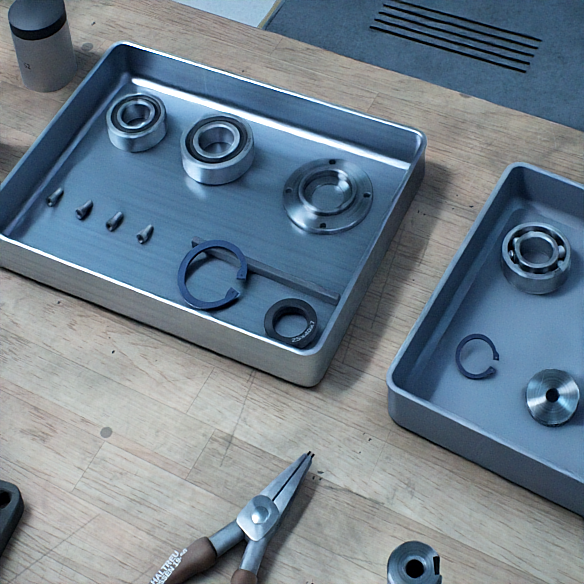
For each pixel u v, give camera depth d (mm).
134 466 841
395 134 992
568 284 913
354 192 975
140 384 885
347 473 827
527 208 964
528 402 840
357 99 1065
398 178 995
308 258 946
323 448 841
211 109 1063
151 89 1085
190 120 1056
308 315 901
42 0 1078
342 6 2443
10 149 1053
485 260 933
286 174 1006
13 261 948
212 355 898
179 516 814
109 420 867
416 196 987
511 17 2387
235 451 844
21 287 952
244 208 985
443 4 2426
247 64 1105
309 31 2400
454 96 1060
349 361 886
